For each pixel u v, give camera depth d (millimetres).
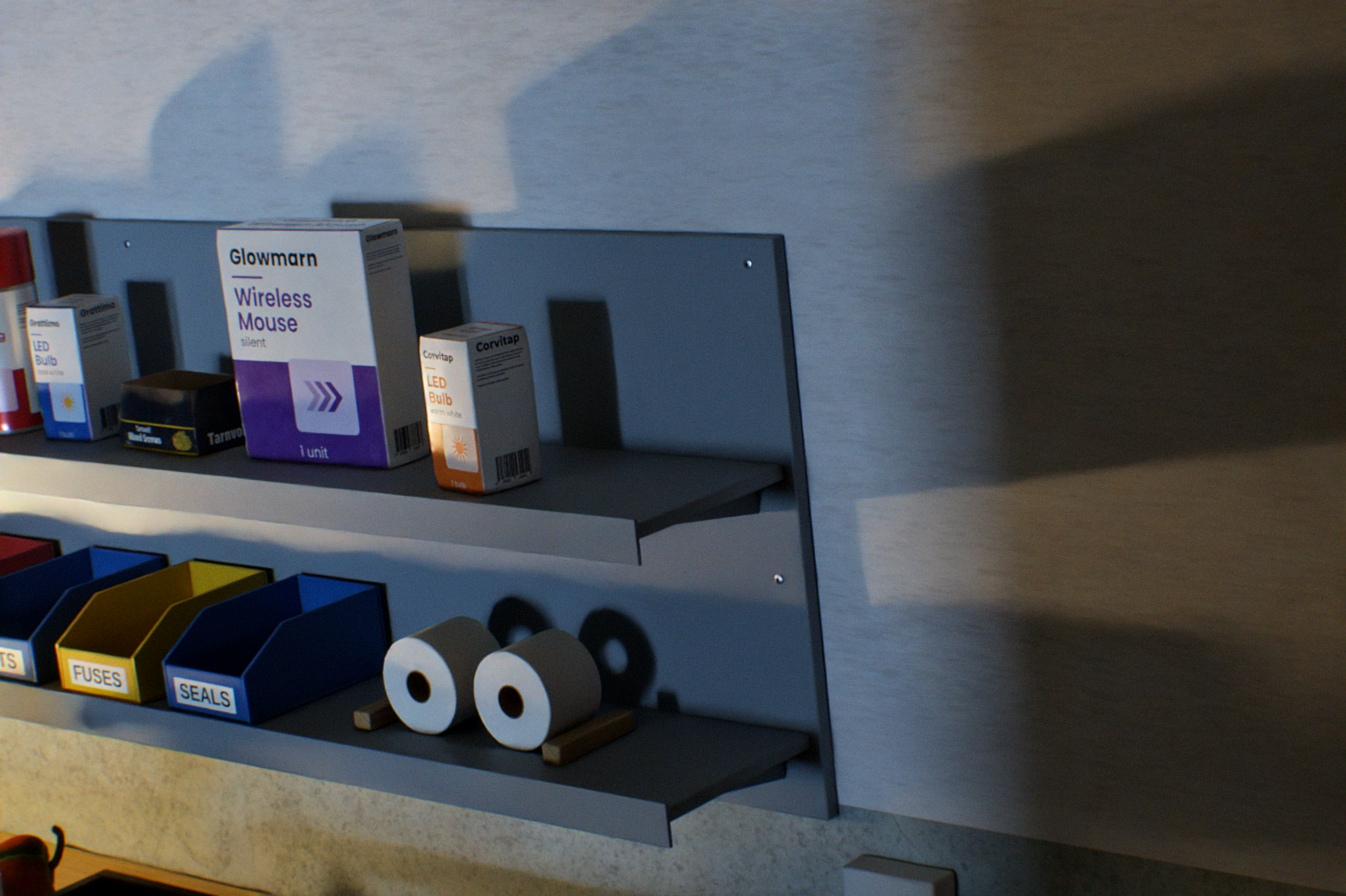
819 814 2251
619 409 2282
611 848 2426
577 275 2276
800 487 2191
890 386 2126
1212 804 2036
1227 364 1943
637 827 2131
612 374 2277
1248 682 1993
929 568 2143
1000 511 2090
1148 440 1997
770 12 2113
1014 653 2113
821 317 2151
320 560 2549
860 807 2242
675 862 2383
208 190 2546
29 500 2796
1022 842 2150
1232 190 1909
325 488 2258
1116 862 2100
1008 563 2097
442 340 2182
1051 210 2002
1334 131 1853
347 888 2656
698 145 2185
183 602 2516
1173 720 2039
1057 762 2112
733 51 2143
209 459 2417
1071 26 1957
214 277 2548
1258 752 2001
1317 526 1930
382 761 2293
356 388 2305
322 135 2439
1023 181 2010
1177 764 2046
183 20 2514
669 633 2306
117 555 2713
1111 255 1980
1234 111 1895
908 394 2117
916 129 2057
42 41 2640
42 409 2556
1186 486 1986
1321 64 1848
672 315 2224
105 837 2873
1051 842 2133
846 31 2074
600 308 2269
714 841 2349
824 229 2129
